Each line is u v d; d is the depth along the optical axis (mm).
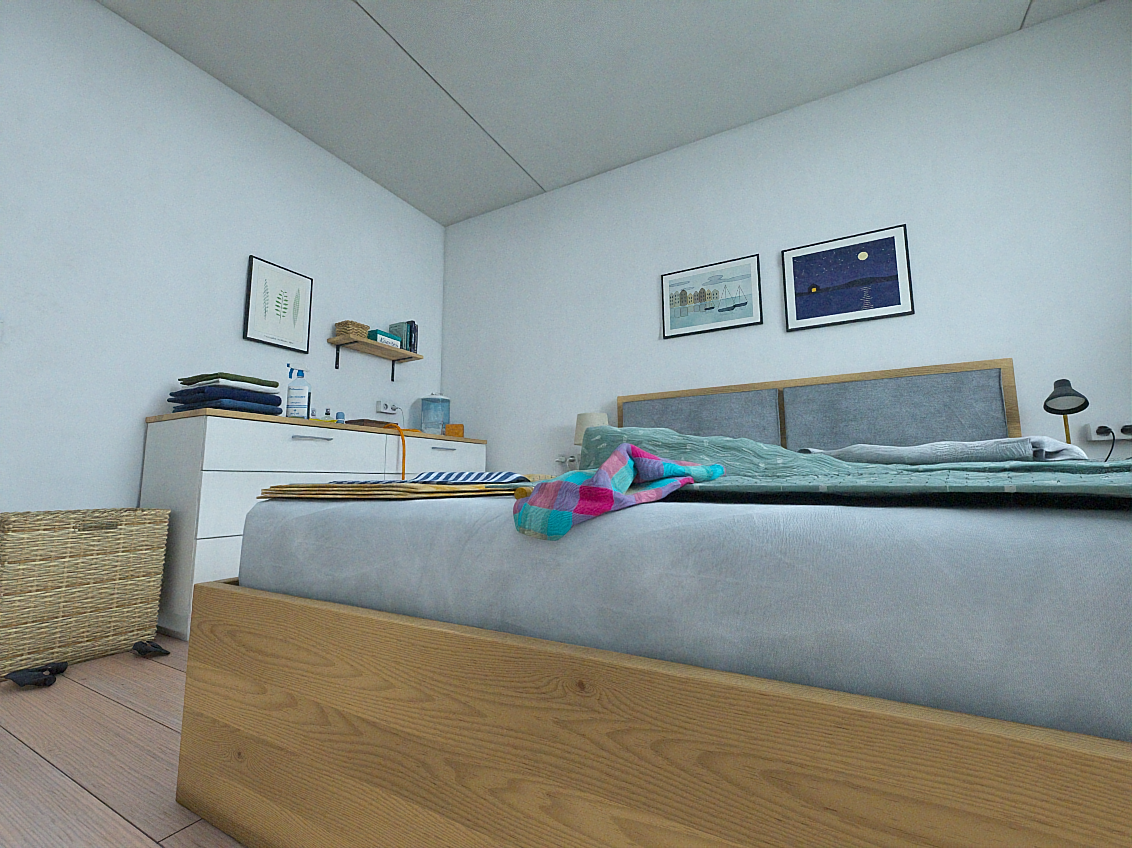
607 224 2966
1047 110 2006
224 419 1791
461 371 3415
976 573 385
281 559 821
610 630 528
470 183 3116
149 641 1595
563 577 561
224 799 763
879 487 466
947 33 2092
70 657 1465
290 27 2044
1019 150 2037
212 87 2283
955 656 385
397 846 587
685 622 488
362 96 2411
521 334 3195
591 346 2931
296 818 679
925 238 2165
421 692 594
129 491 1919
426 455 2669
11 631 1365
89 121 1885
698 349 2611
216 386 1908
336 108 2486
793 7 1973
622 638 520
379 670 632
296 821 678
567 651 511
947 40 2126
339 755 651
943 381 2002
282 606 743
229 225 2310
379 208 3113
